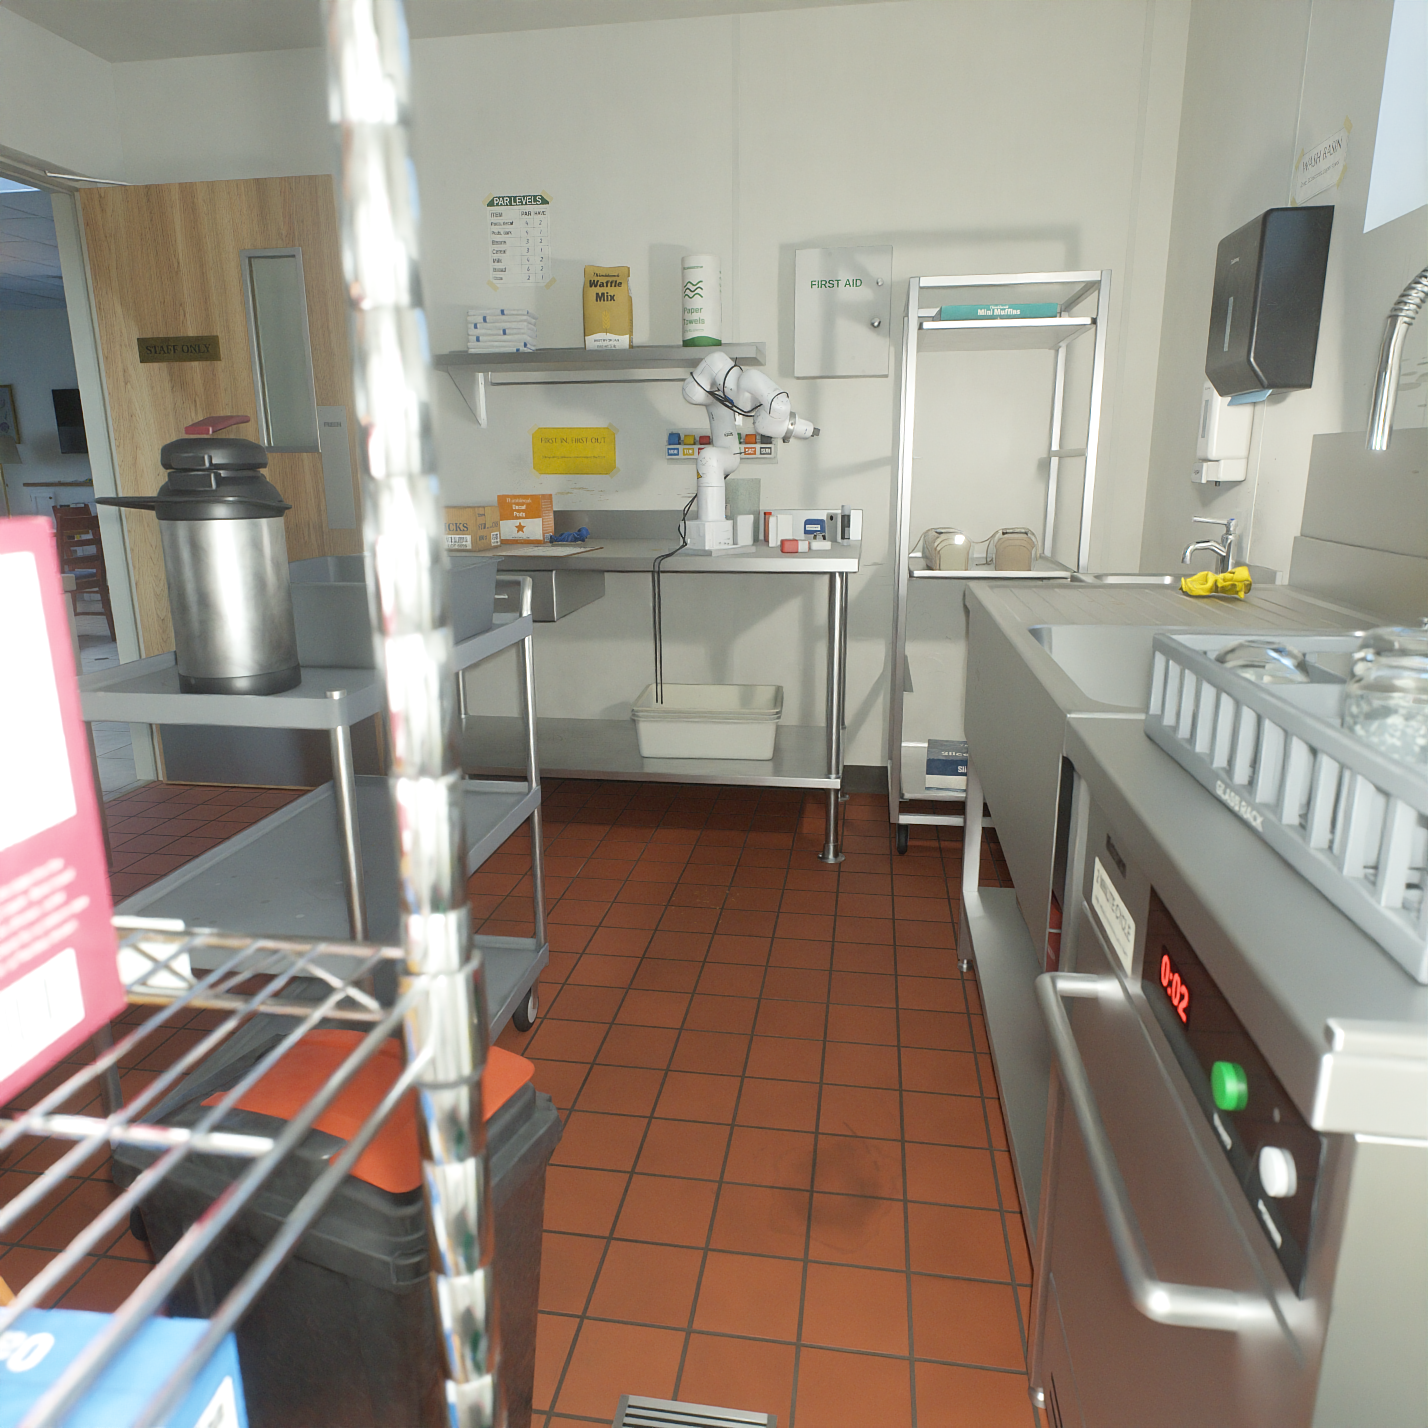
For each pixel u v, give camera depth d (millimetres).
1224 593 1966
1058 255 3153
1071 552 3354
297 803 1982
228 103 3443
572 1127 1823
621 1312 1424
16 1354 354
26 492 10922
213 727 3718
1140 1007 842
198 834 3297
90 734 2628
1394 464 1707
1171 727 917
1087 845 1059
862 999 2248
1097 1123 779
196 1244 236
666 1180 1686
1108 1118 937
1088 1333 990
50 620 302
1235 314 2126
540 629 3710
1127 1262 647
